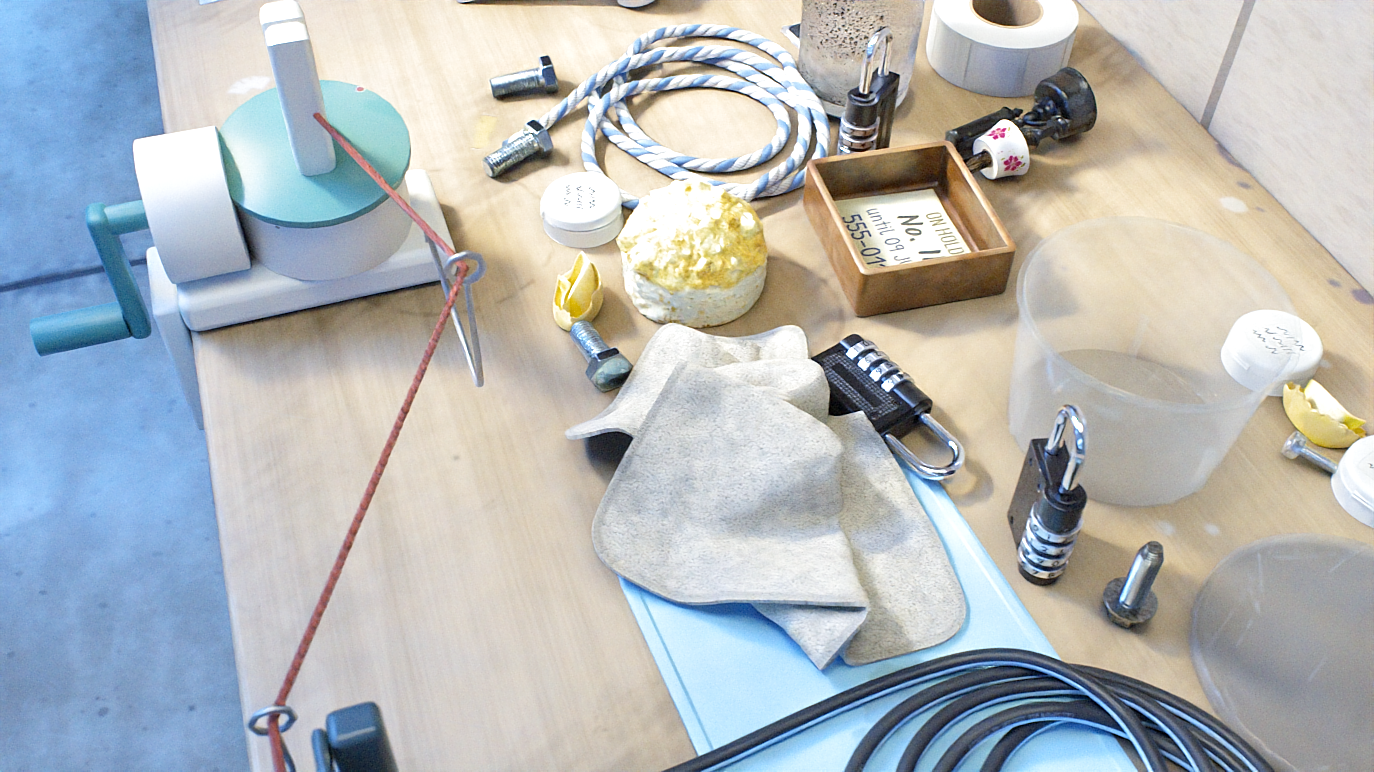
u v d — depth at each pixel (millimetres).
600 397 612
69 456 1734
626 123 745
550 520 564
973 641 526
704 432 553
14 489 1696
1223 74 747
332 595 537
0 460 1728
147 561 1625
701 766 480
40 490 1696
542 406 608
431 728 497
